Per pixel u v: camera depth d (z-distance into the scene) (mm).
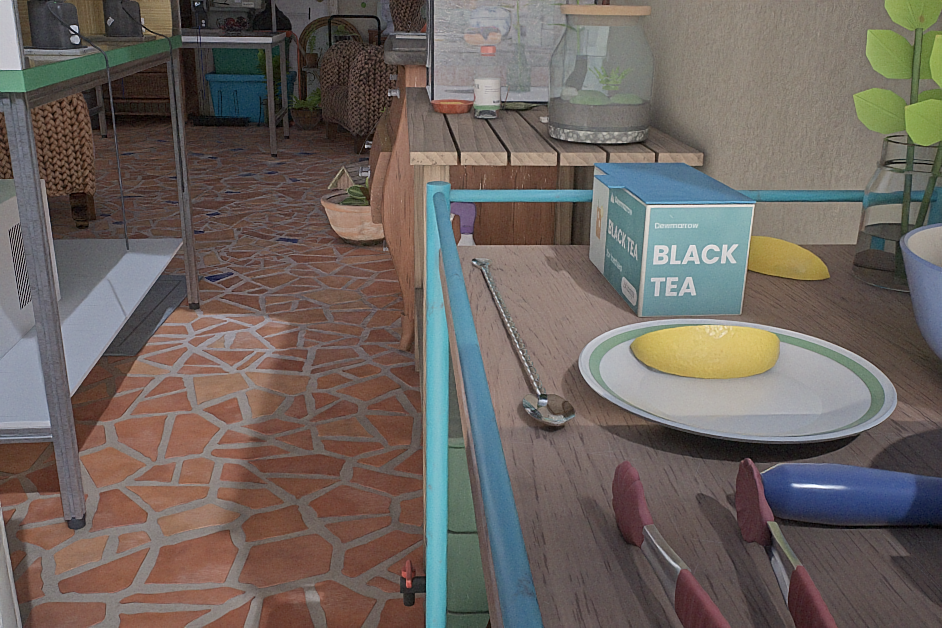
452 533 994
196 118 6980
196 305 2939
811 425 419
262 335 2727
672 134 1595
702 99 1436
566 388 468
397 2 6289
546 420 424
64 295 2332
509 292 618
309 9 7329
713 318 575
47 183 3825
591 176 2274
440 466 788
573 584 312
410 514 1802
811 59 1055
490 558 326
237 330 2767
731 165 1313
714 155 1383
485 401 346
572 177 2339
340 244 3729
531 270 669
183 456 2014
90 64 1807
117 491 1866
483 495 288
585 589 309
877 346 533
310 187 4814
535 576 316
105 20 2319
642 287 567
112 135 6394
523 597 233
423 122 1662
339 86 6199
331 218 3672
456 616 1028
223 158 5602
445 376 763
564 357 508
